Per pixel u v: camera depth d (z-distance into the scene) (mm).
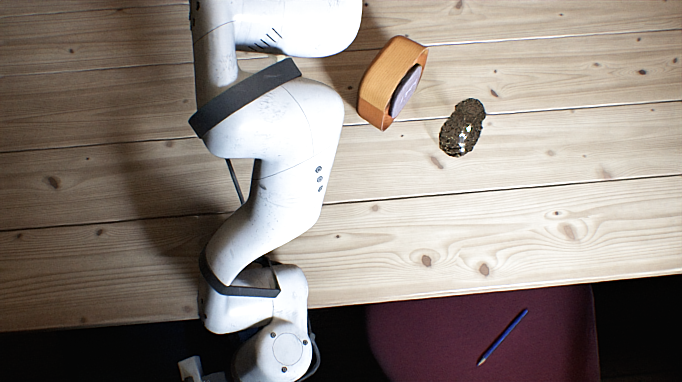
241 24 463
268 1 465
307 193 513
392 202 760
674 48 873
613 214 756
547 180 776
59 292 705
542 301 964
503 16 896
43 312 694
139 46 865
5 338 1395
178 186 767
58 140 795
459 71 850
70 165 779
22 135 798
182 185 768
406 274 719
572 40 877
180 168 778
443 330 942
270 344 578
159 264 721
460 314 953
